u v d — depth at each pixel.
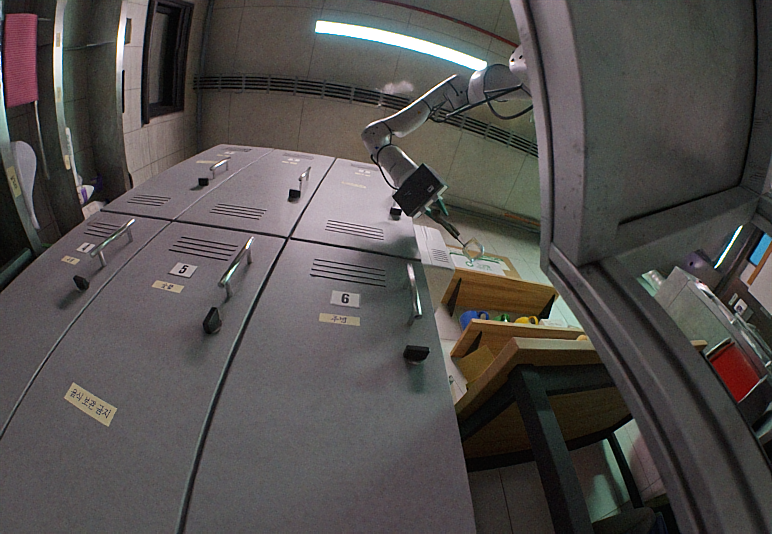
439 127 1.781
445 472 0.242
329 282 0.456
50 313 0.200
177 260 0.392
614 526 0.218
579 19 0.070
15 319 0.149
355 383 0.315
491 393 0.346
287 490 0.192
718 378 0.359
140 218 0.454
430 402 0.315
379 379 0.328
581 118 0.104
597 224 0.140
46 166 0.384
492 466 0.587
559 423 0.512
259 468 0.201
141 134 1.020
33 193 0.413
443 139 1.837
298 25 1.260
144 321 0.279
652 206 0.171
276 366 0.303
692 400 0.067
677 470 0.060
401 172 0.636
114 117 0.642
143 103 0.929
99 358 0.206
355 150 1.863
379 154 0.722
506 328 0.873
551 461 0.198
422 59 1.473
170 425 0.197
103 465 0.124
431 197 0.628
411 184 0.633
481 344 0.917
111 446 0.144
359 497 0.204
